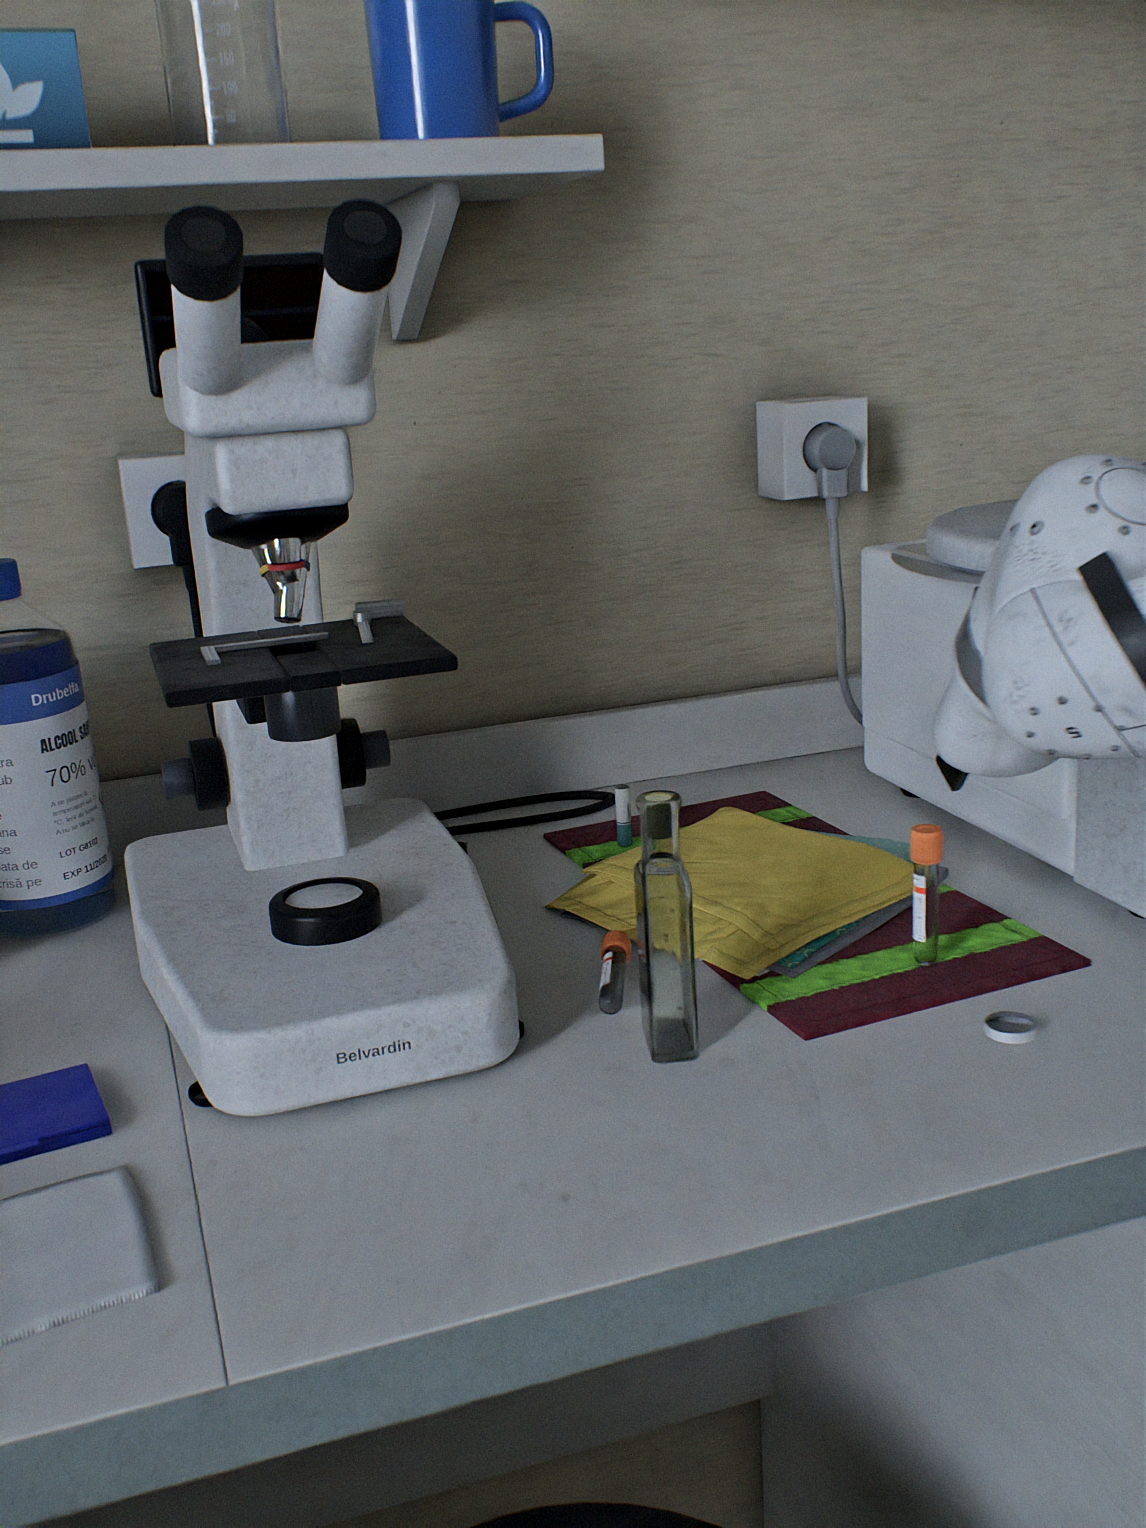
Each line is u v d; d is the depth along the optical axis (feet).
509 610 3.753
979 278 3.934
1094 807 2.874
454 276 3.507
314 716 2.519
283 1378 1.780
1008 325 3.995
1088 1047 2.414
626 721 3.865
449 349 3.545
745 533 3.904
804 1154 2.163
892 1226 2.018
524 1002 2.700
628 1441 4.522
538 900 3.169
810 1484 4.335
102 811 3.192
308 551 2.520
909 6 3.692
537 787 3.832
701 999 2.668
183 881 2.937
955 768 2.332
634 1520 2.975
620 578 3.825
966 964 2.709
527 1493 4.451
